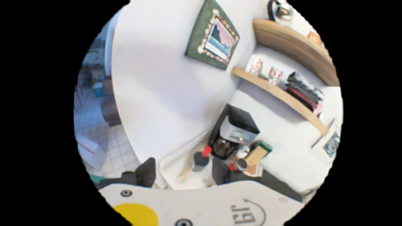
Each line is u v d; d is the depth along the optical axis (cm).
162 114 22.4
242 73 37.1
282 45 29.4
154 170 7.8
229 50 25.4
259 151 52.7
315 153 32.5
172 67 16.7
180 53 15.9
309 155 36.2
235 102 68.1
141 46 9.4
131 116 14.8
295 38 17.8
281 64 40.4
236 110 50.2
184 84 22.6
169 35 11.6
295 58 31.4
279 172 54.2
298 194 33.9
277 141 53.2
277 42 29.9
